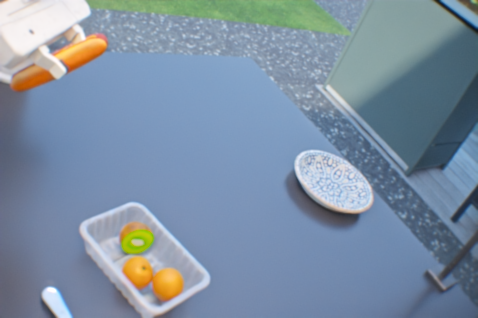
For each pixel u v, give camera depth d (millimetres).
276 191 1125
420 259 1123
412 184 2936
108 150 1024
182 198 997
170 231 917
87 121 1069
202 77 1397
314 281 950
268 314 848
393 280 1032
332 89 3414
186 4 3764
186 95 1295
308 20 4515
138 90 1232
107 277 787
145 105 1194
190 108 1255
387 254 1094
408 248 1139
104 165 985
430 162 3040
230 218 1003
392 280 1031
